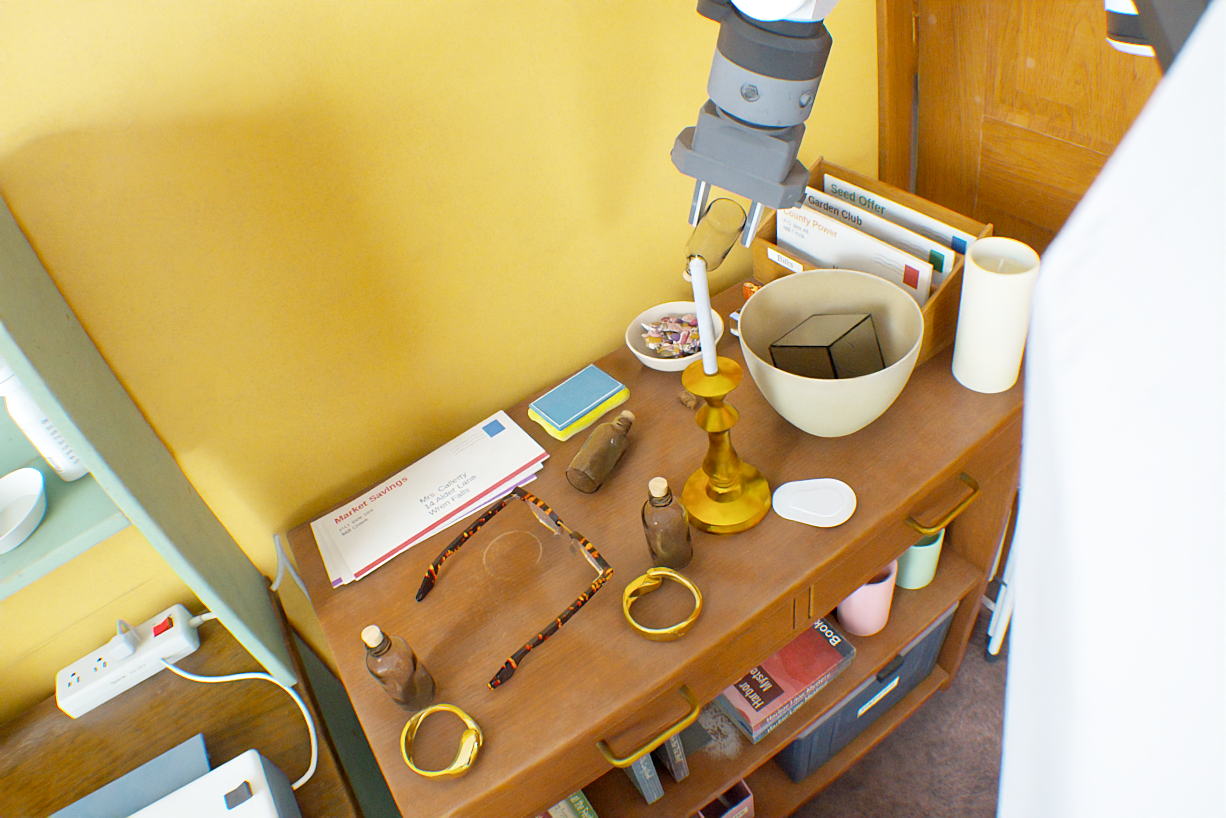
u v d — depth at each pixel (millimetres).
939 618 1085
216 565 650
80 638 757
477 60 698
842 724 1099
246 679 716
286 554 864
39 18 474
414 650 666
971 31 903
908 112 1044
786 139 584
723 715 966
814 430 733
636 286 952
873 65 977
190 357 689
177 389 696
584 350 959
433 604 701
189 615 776
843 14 904
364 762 804
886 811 1161
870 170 1080
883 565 790
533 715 597
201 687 716
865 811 1170
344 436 831
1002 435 801
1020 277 664
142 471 572
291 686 702
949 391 776
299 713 677
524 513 767
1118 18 357
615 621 652
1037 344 99
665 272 966
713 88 572
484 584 709
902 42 966
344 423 823
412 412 865
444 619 686
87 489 553
